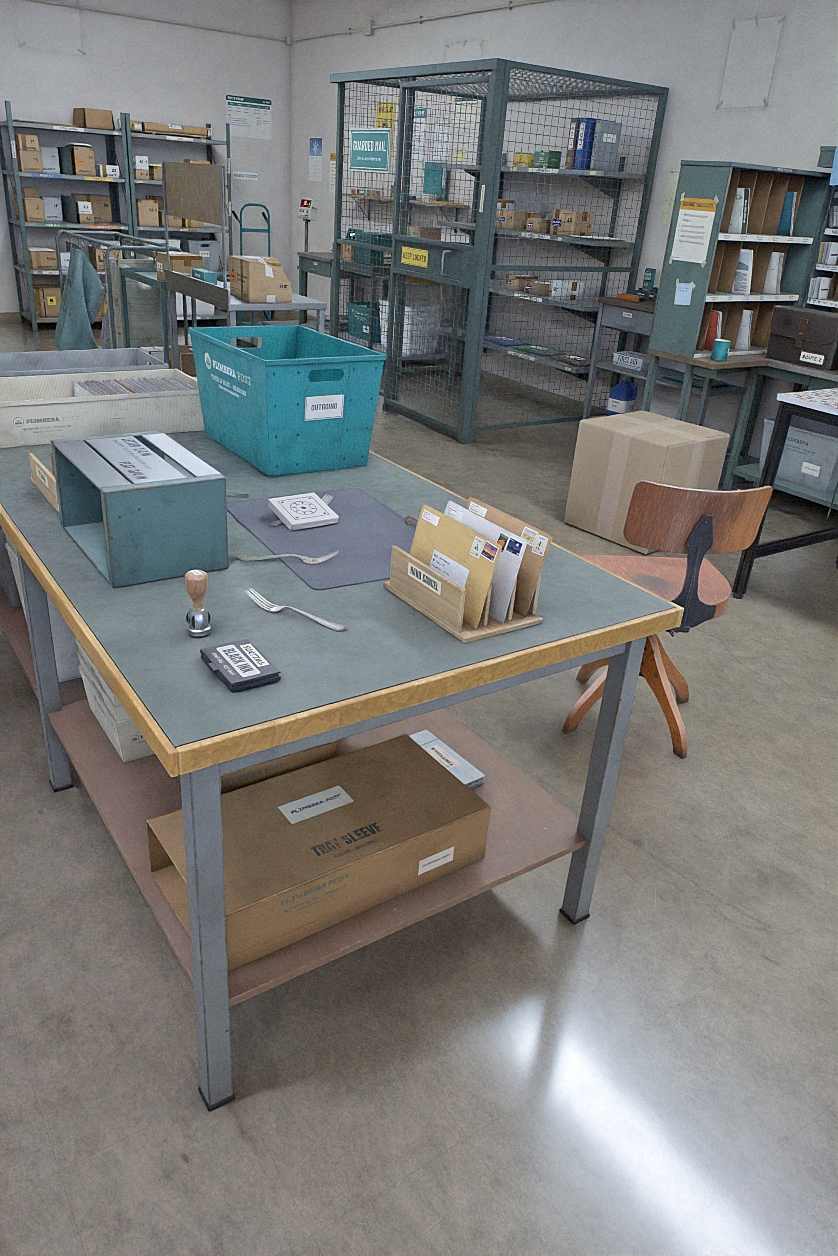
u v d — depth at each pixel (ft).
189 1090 5.215
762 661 10.644
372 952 6.237
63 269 27.189
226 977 4.723
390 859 5.447
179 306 29.468
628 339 20.115
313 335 8.143
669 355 15.020
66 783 7.600
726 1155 5.078
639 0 18.089
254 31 28.620
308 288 31.659
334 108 27.986
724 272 14.824
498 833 6.265
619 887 6.992
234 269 15.572
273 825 5.512
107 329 22.253
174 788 6.474
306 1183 4.779
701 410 17.201
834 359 14.342
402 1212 4.678
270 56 29.195
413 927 6.472
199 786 4.086
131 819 6.137
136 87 27.425
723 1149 5.109
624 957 6.351
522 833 6.283
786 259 15.628
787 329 14.770
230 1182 4.757
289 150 30.781
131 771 6.620
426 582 5.026
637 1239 4.636
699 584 8.367
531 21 20.572
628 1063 5.575
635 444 13.168
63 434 7.682
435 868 5.750
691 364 14.703
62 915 6.351
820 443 15.169
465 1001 5.916
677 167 18.149
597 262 20.407
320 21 27.647
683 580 8.429
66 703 7.384
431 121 24.235
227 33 28.210
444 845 5.706
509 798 6.634
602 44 19.061
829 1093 5.481
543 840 6.230
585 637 5.028
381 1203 4.712
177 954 5.123
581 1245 4.591
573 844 6.213
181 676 4.327
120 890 6.606
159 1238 4.486
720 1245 4.637
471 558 4.924
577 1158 5.004
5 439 7.436
